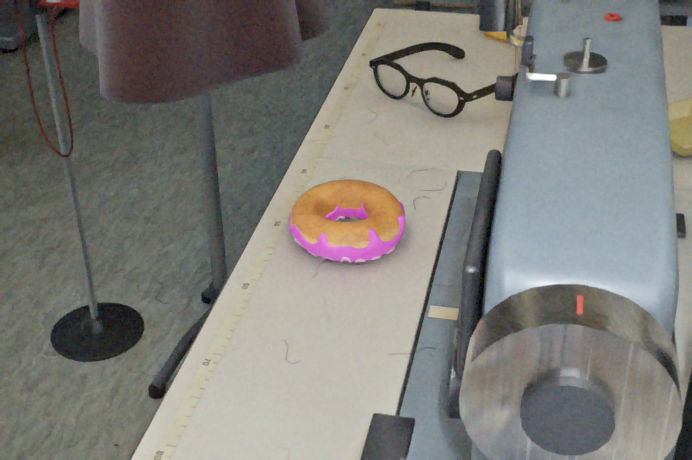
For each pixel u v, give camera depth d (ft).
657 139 1.846
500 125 3.650
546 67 2.092
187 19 4.727
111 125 9.277
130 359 6.508
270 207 3.204
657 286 1.560
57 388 6.289
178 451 2.320
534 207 1.688
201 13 4.780
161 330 6.752
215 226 6.042
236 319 2.724
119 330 6.673
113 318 6.767
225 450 2.320
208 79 4.927
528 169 1.777
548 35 2.225
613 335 1.391
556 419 1.462
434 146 3.525
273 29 5.009
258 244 3.028
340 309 2.755
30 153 8.850
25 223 7.895
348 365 2.561
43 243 7.655
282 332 2.676
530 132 1.872
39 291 7.143
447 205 3.197
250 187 8.304
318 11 5.410
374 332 2.670
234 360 2.584
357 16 11.449
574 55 2.120
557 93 1.980
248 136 9.056
